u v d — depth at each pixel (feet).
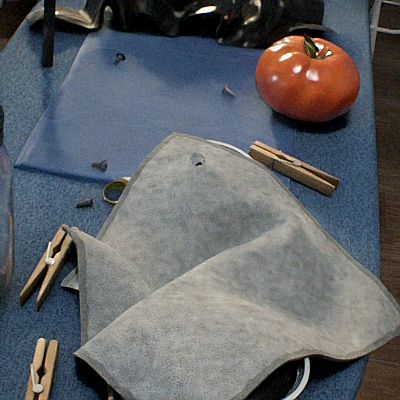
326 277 1.820
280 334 1.528
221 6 2.533
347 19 2.883
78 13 2.617
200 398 1.418
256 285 1.723
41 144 2.066
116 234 1.804
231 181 1.848
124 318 1.538
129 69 2.399
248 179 1.874
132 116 2.217
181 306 1.577
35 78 2.309
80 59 2.403
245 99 2.360
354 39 2.769
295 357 1.480
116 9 2.536
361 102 2.455
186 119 2.241
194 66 2.462
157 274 1.745
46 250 1.749
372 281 1.857
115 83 2.331
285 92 2.194
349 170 2.181
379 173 7.161
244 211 1.830
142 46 2.513
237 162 1.910
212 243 1.809
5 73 2.310
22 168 1.992
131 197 1.849
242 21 2.634
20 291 1.694
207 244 1.805
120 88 2.315
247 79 2.447
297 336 1.546
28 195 1.925
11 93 2.237
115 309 1.635
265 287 1.729
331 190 2.064
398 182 7.103
